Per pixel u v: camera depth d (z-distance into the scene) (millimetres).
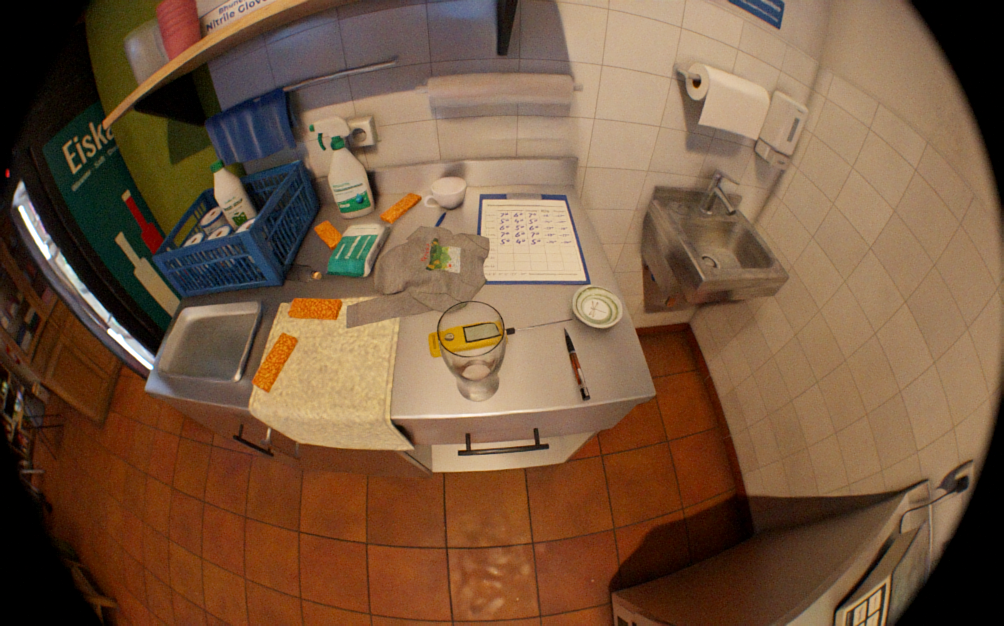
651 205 921
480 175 813
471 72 604
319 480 1115
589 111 695
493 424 531
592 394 477
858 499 379
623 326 557
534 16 500
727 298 775
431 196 722
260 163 687
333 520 1010
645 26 500
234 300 595
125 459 876
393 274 617
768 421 921
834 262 618
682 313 1477
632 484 1129
